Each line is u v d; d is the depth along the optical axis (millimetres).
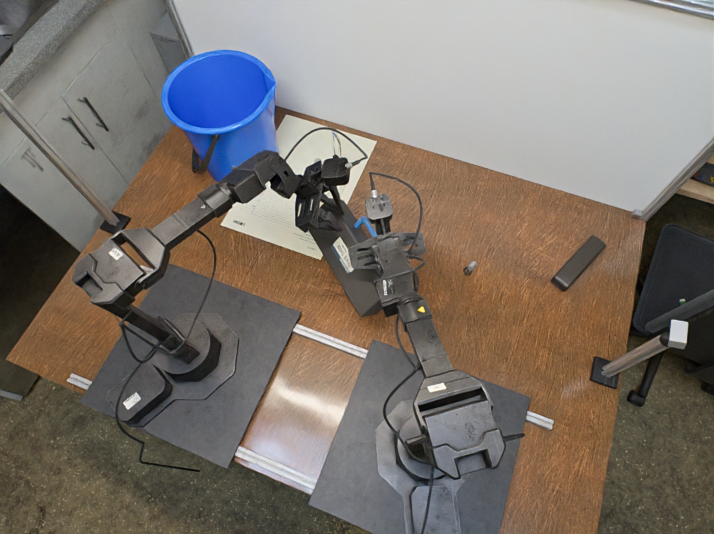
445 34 1063
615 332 1174
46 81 1562
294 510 1719
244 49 1338
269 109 1219
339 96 1360
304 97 1419
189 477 1770
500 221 1313
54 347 1172
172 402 1086
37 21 1521
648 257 2140
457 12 1007
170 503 1733
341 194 1356
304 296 1224
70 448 1817
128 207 1345
